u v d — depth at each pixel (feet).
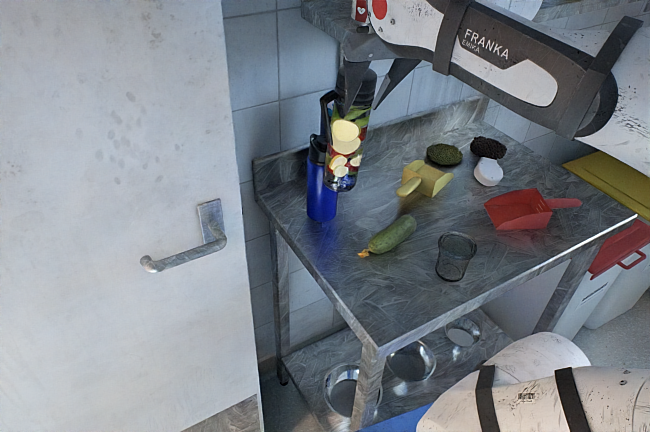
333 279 3.229
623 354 6.222
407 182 3.848
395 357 5.322
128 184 2.373
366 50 2.064
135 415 3.509
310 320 5.621
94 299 2.685
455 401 1.751
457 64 1.310
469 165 4.333
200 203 2.674
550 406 1.505
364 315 3.005
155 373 3.345
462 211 3.825
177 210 2.621
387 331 2.918
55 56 1.880
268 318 5.159
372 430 2.908
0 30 1.739
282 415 5.458
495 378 1.796
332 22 2.920
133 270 2.707
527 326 5.656
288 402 5.580
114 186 2.340
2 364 2.620
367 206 3.838
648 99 1.024
